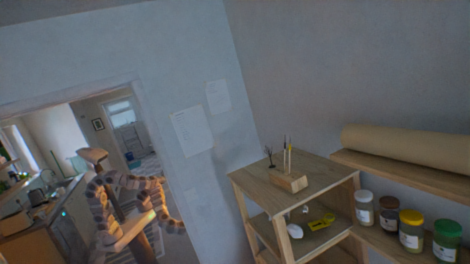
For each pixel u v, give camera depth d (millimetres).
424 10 502
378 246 673
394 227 676
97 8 1134
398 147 509
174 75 1343
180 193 1458
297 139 1172
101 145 5162
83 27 1139
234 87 1494
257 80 1337
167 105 1356
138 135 7846
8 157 2875
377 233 718
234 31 1378
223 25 1402
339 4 689
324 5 739
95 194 1689
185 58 1350
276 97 1214
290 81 1054
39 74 1103
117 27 1195
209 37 1382
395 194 745
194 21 1335
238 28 1320
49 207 2778
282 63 1060
